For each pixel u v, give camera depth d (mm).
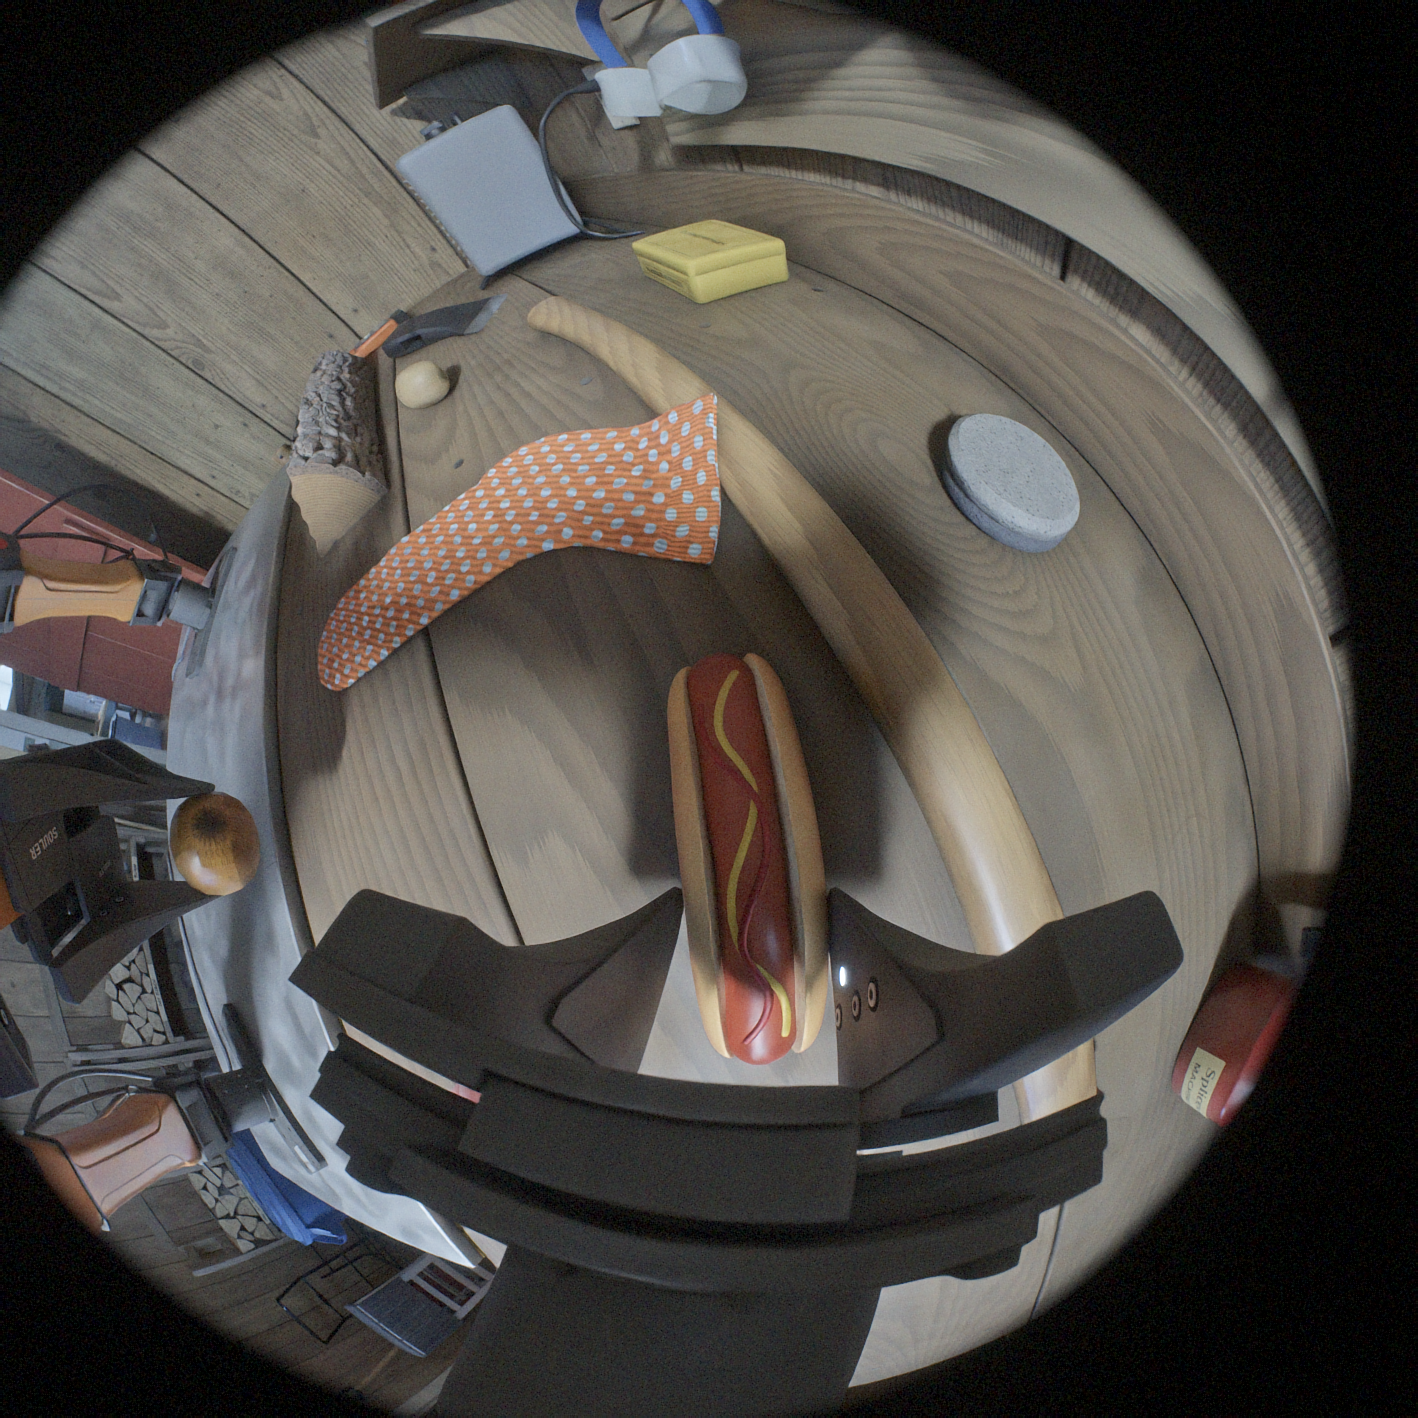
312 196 206
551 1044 55
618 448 207
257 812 260
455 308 353
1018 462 110
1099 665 104
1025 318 84
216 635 388
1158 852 72
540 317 255
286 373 518
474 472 254
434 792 205
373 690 239
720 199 194
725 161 157
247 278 283
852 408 169
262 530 398
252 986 235
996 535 127
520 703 197
